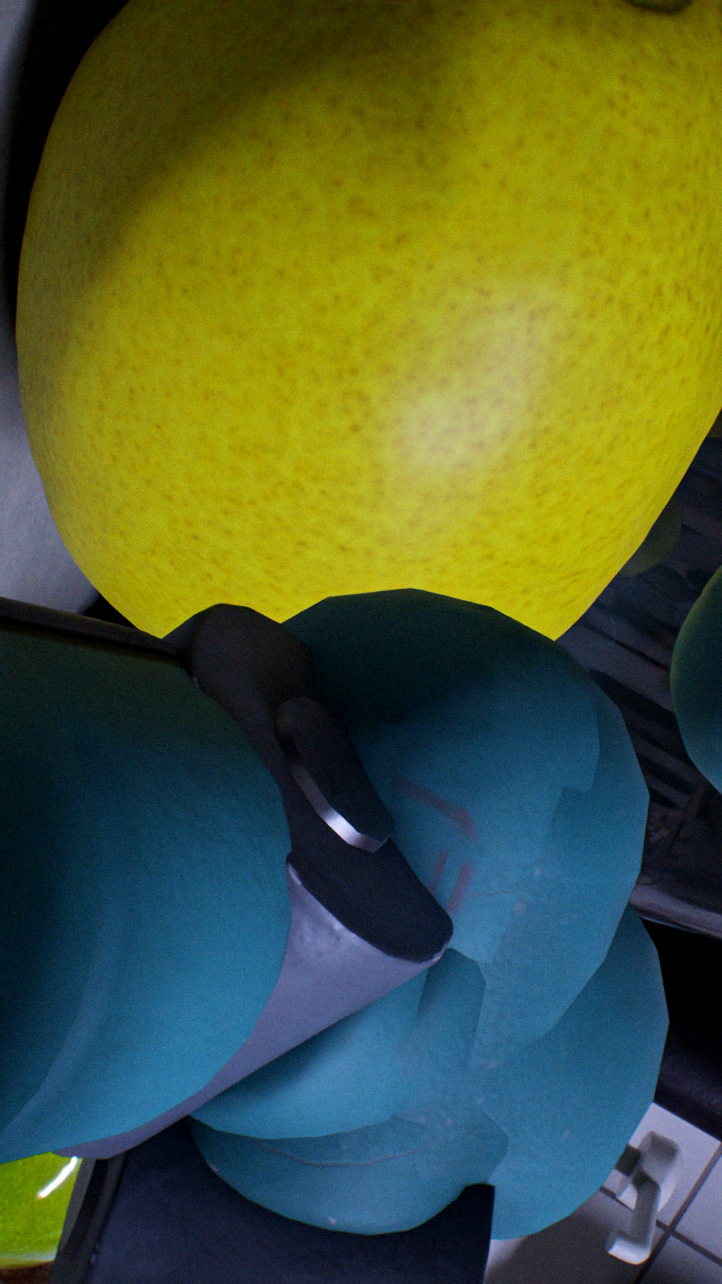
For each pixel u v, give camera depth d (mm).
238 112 129
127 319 137
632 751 71
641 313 134
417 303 128
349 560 143
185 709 55
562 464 139
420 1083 65
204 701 57
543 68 127
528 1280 712
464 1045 66
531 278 128
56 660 50
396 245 127
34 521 217
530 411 134
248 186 128
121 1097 51
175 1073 53
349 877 59
